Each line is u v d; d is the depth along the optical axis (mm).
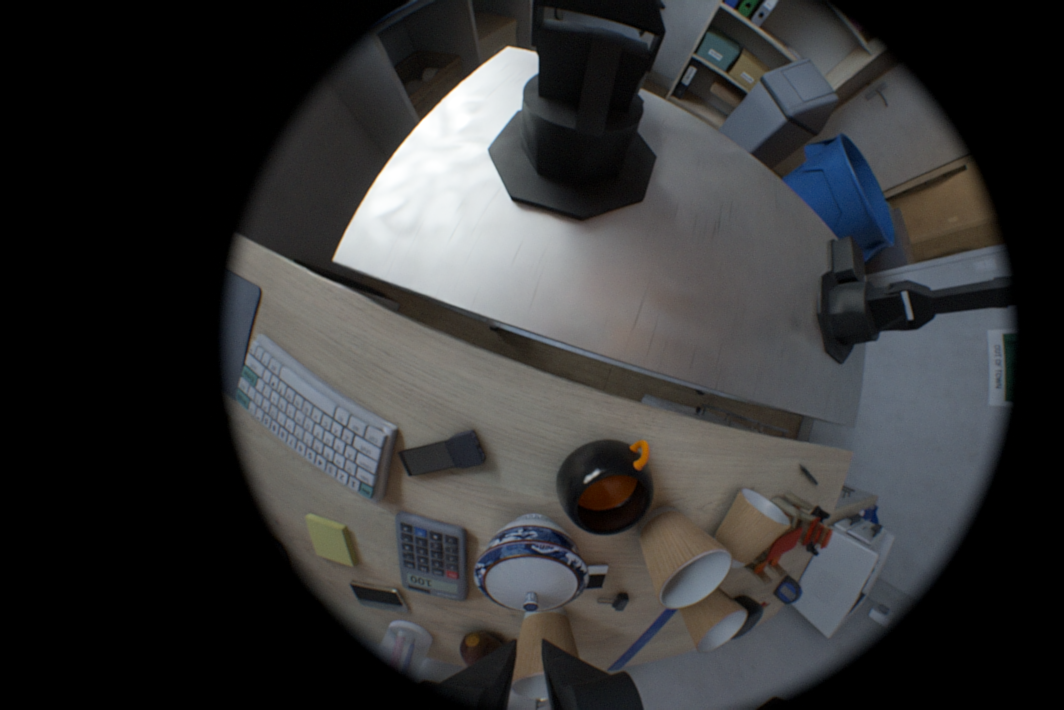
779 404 298
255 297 115
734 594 323
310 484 136
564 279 219
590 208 220
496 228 200
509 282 203
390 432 179
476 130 191
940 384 601
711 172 284
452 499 203
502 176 194
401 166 165
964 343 512
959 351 533
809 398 326
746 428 737
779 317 304
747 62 737
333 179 381
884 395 902
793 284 322
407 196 170
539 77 117
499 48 465
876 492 732
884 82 461
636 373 1046
